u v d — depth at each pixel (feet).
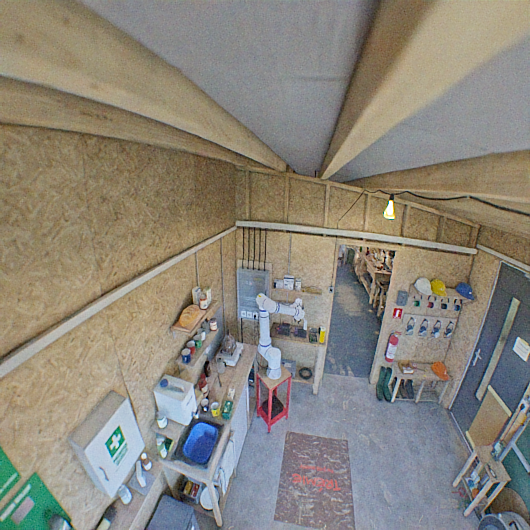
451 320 9.423
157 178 4.640
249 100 2.207
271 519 5.865
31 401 2.047
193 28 0.996
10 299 1.835
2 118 1.336
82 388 2.934
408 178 4.246
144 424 4.551
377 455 7.758
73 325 2.707
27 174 1.924
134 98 1.318
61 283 2.578
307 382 10.664
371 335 15.520
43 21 0.601
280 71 1.460
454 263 8.777
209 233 7.694
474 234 8.284
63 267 2.600
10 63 0.564
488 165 1.923
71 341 2.761
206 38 1.098
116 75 1.112
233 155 8.080
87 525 2.647
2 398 1.665
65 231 2.589
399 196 8.908
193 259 6.714
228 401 6.566
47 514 1.906
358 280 25.310
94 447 2.680
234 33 1.043
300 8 0.824
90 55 0.899
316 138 3.611
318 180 9.137
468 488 5.437
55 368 2.462
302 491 6.689
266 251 10.415
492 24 0.299
